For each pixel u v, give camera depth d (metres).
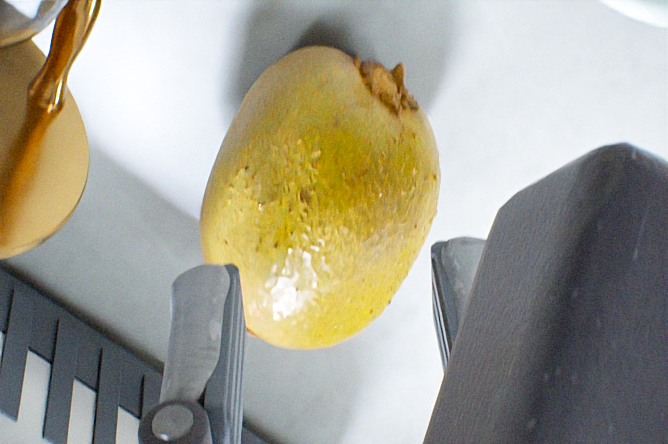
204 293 0.223
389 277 0.255
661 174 0.071
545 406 0.069
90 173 0.283
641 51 0.277
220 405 0.202
